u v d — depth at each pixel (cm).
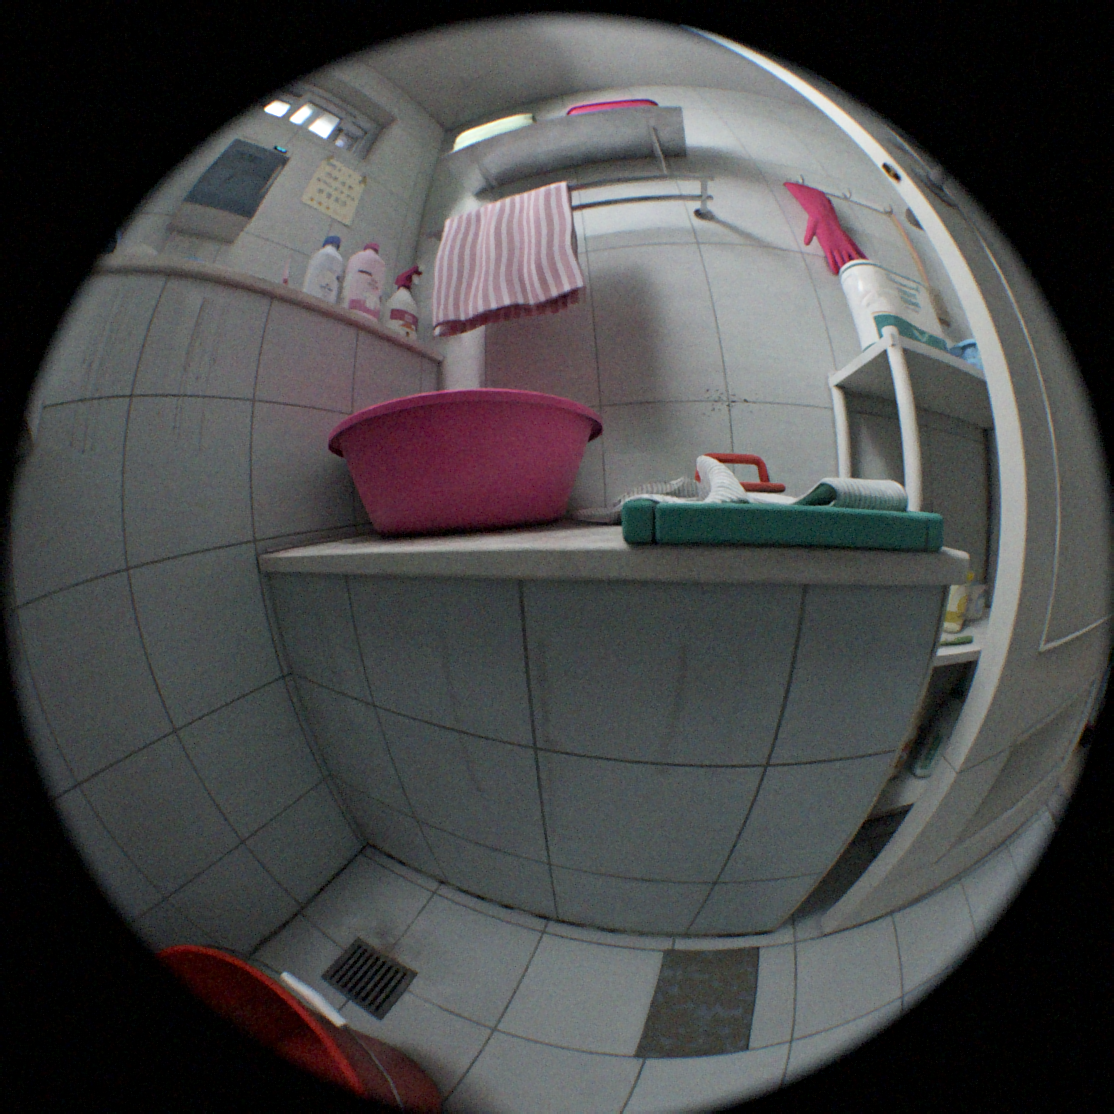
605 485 65.4
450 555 24.8
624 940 30.8
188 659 24.1
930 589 15.4
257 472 34.1
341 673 35.0
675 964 24.2
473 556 24.2
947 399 29.8
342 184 32.0
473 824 33.9
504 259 46.4
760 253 43.4
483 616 26.7
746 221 41.4
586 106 25.8
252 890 20.7
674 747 24.1
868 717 18.6
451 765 32.1
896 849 16.4
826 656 19.3
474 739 30.1
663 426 59.8
